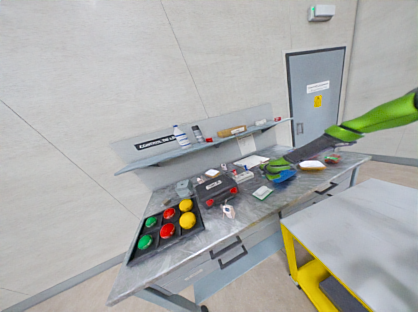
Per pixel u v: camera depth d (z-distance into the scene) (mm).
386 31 1019
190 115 867
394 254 252
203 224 484
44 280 875
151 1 615
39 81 569
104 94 666
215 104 907
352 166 600
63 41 556
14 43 511
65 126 651
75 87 617
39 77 565
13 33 503
